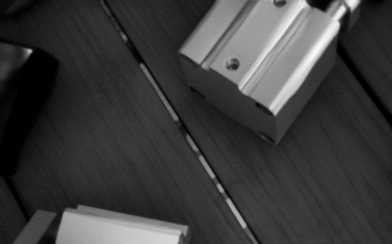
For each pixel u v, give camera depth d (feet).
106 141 2.104
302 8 1.890
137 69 2.154
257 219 2.008
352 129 2.051
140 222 1.786
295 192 2.018
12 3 2.152
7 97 1.922
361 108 2.064
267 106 1.823
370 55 2.101
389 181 2.003
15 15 2.236
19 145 2.000
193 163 2.064
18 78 1.919
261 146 2.061
